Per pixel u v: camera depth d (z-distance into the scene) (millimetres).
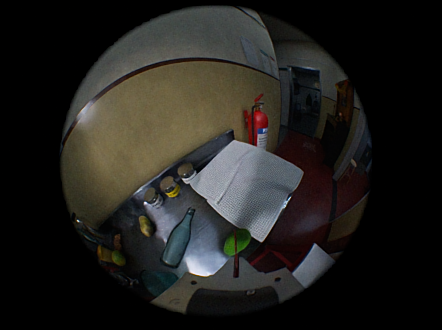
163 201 320
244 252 153
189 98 318
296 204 792
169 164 390
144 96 201
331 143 701
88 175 102
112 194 213
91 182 117
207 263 141
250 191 294
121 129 192
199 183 372
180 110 321
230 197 298
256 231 190
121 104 152
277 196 251
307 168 1101
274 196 255
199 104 360
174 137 357
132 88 152
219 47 225
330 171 805
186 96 306
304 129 2106
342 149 484
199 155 448
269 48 370
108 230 155
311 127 2153
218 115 452
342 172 469
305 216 618
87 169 97
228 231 213
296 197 859
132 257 105
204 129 437
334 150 674
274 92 768
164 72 194
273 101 820
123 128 196
